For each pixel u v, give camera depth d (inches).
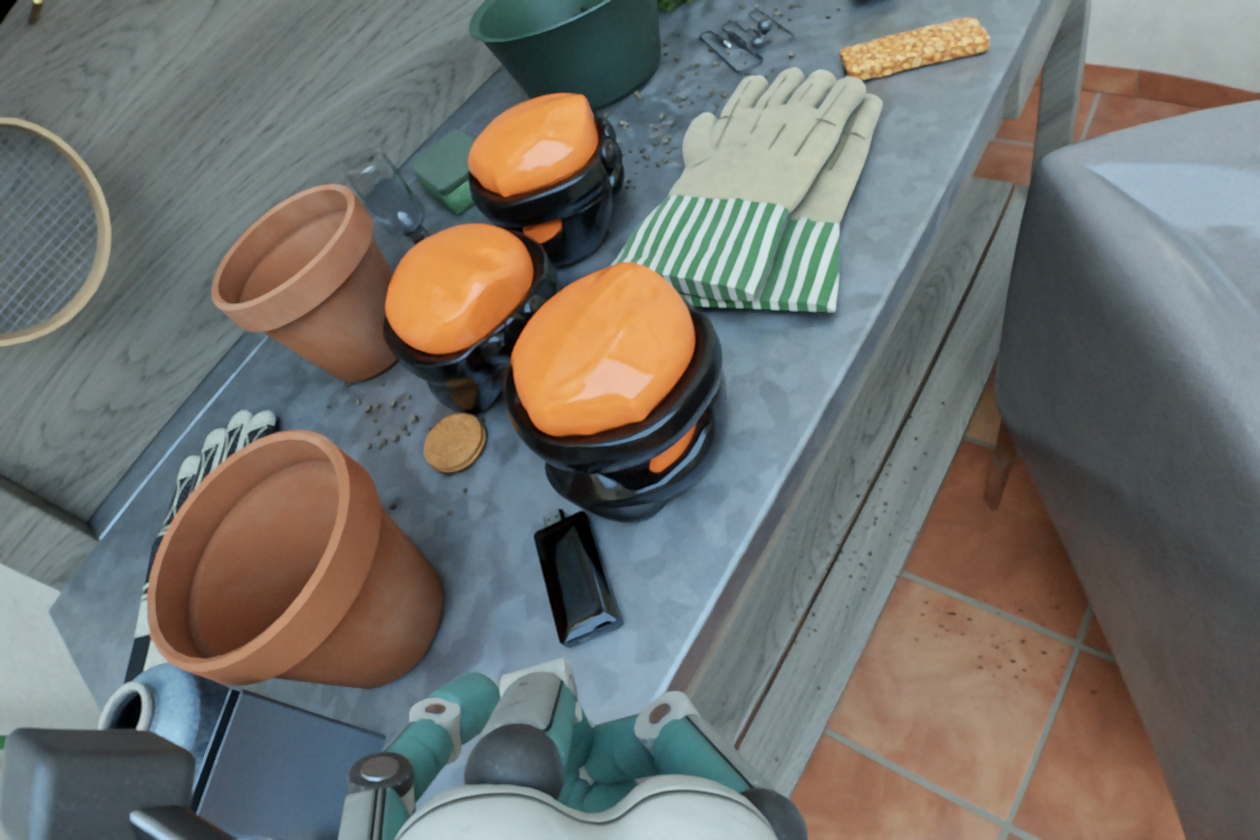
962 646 42.18
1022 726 38.55
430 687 14.58
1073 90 39.34
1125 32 57.68
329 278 17.44
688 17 27.59
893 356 45.10
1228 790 19.85
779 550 40.49
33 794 2.99
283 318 17.51
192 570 13.51
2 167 17.19
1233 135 21.80
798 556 39.90
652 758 7.03
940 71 20.17
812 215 17.74
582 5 27.12
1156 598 23.08
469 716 8.43
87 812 3.20
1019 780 37.10
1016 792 36.83
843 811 39.49
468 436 17.57
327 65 24.54
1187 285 19.37
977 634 42.24
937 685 41.48
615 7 21.99
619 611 13.98
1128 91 62.10
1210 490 18.33
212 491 13.72
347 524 11.63
